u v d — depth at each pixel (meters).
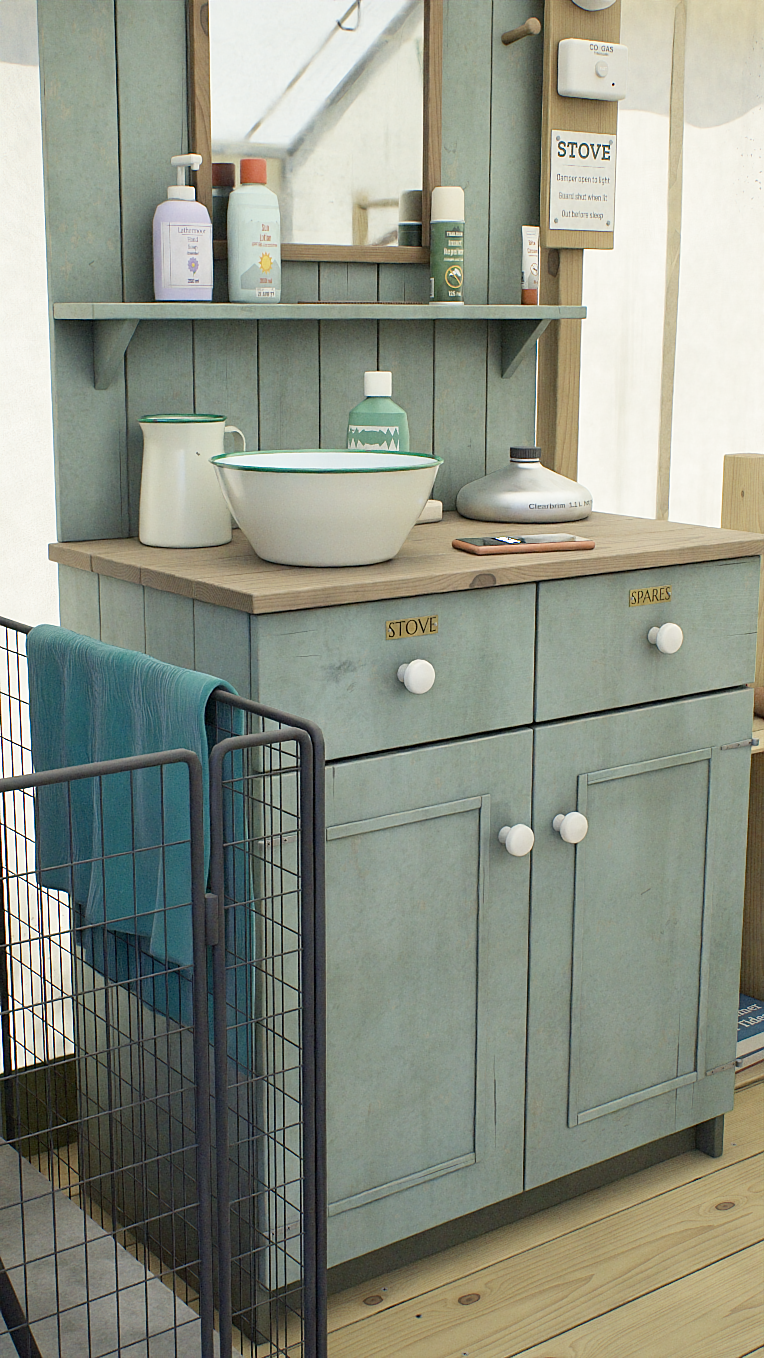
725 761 2.175
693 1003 2.220
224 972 1.383
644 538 2.109
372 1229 1.952
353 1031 1.884
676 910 2.168
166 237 1.996
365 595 1.774
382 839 1.862
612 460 2.748
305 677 1.764
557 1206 2.204
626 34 2.615
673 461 2.834
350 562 1.855
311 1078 1.455
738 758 2.189
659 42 2.658
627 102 2.644
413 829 1.886
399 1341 1.913
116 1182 2.147
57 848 1.798
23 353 2.122
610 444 2.739
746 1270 2.058
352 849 1.839
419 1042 1.946
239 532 2.155
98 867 1.689
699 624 2.103
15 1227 1.779
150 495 2.008
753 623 2.162
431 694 1.868
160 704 1.588
